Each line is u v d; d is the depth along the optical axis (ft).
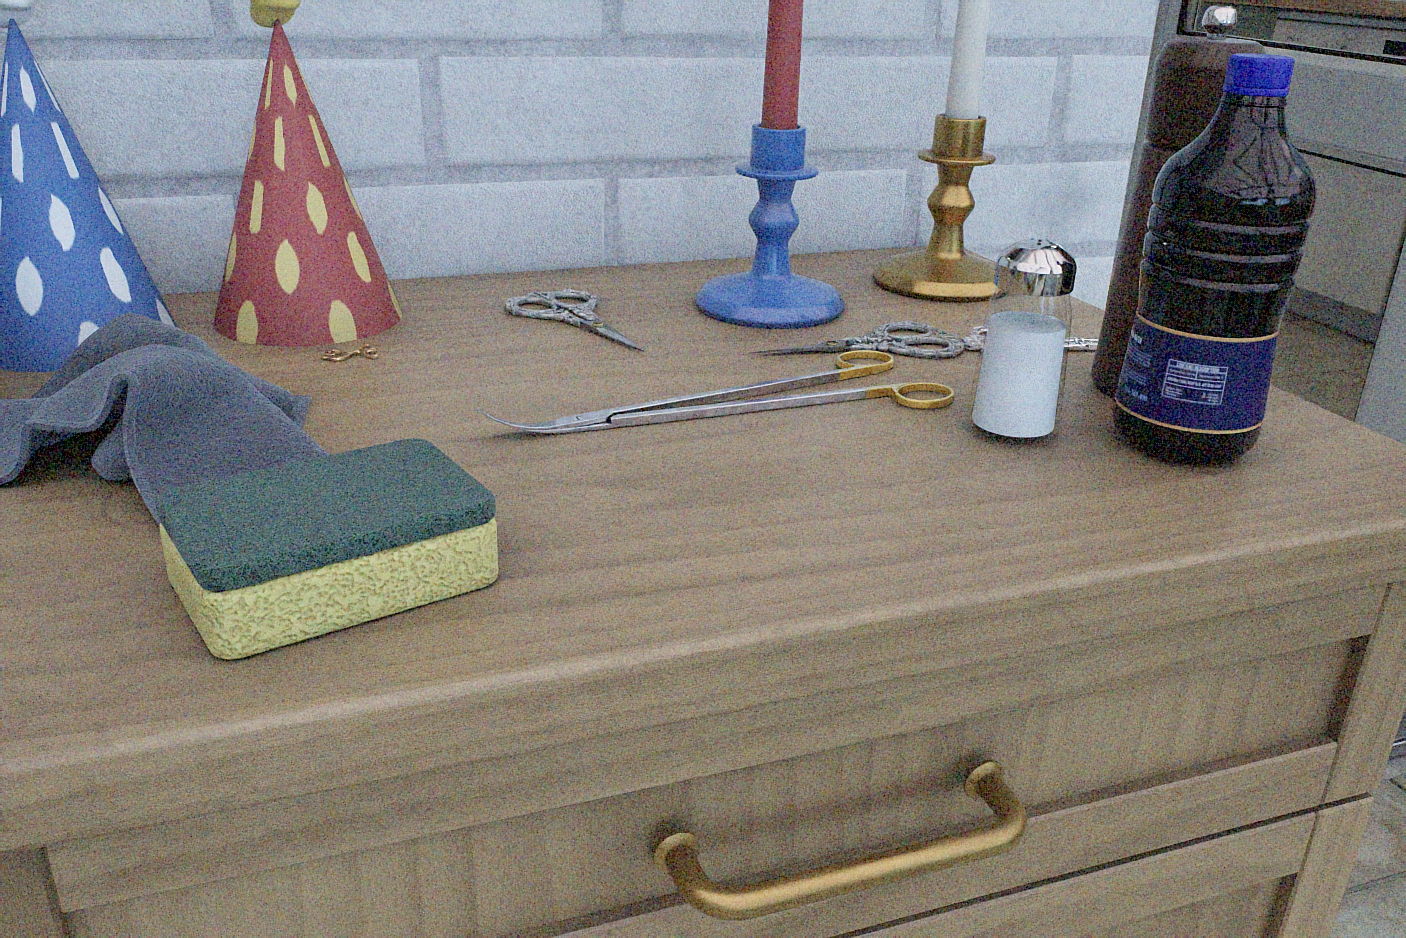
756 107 2.574
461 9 2.289
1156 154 1.777
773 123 2.154
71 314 1.887
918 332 2.204
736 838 1.464
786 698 1.288
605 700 1.204
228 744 1.078
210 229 2.293
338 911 1.300
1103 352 1.920
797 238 2.732
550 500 1.514
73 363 1.728
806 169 2.194
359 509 1.242
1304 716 1.766
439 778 1.244
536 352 2.037
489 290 2.374
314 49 2.237
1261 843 1.814
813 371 1.990
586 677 1.185
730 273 2.389
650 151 2.531
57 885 1.141
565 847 1.375
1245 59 1.501
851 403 1.859
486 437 1.694
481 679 1.153
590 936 1.409
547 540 1.415
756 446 1.692
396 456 1.368
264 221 2.006
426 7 2.266
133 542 1.381
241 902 1.252
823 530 1.460
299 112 1.993
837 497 1.547
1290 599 1.514
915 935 1.616
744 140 2.595
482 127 2.389
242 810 1.178
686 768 1.356
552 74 2.396
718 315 2.226
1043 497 1.565
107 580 1.301
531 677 1.166
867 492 1.563
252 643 1.164
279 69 1.973
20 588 1.280
